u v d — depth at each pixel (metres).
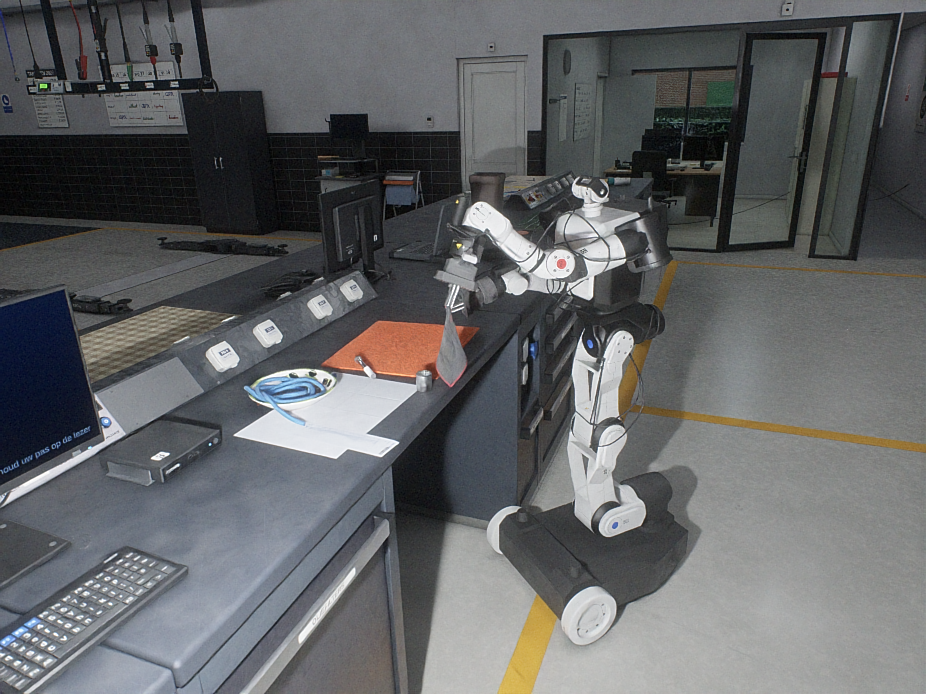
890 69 6.417
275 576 1.123
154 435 1.490
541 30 7.459
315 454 1.470
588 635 2.199
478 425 2.633
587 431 2.251
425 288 2.759
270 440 1.536
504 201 4.724
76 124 10.482
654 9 6.976
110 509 1.287
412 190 8.159
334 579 1.302
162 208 10.410
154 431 1.509
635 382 4.214
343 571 1.323
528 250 1.781
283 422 1.621
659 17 6.984
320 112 8.829
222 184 9.227
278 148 9.251
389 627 1.653
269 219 9.474
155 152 10.079
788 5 6.508
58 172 10.976
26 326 1.119
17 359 1.111
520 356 2.498
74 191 10.989
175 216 10.368
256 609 1.104
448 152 8.350
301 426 1.598
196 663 0.960
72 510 1.287
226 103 8.755
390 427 1.584
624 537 2.467
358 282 2.614
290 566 1.163
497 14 7.574
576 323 3.475
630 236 1.809
